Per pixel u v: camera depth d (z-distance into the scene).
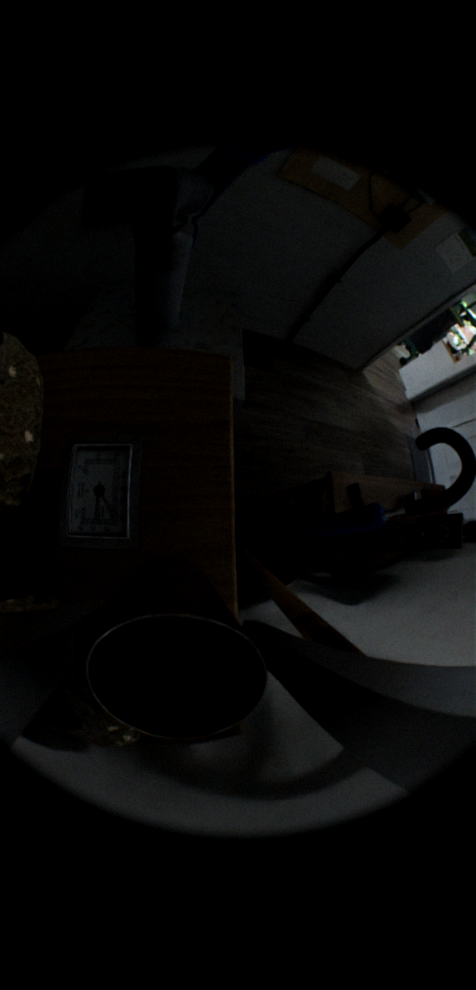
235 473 0.989
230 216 0.385
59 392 0.100
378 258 0.482
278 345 1.252
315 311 0.999
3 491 0.064
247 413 1.066
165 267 0.186
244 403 1.072
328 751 0.062
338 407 1.319
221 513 0.124
